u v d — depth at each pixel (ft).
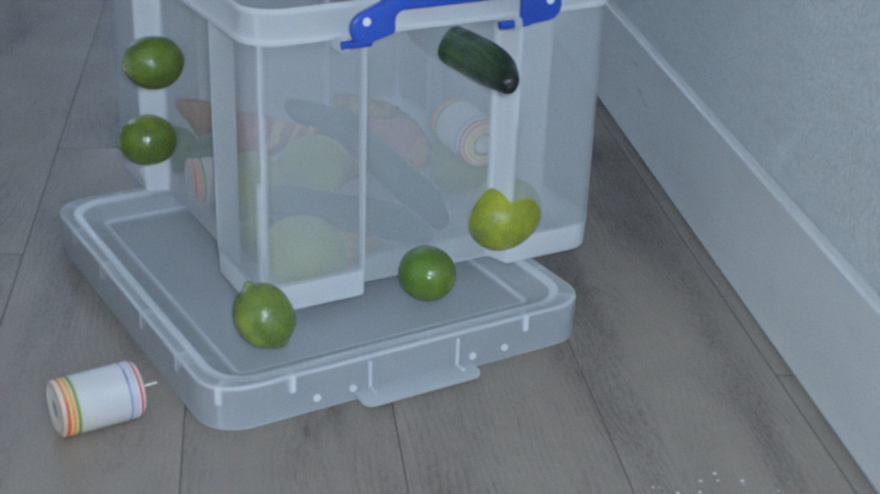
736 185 4.688
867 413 3.722
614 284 4.764
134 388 3.811
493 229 4.469
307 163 4.855
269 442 3.815
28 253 4.840
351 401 4.022
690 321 4.536
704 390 4.141
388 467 3.724
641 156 5.830
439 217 4.739
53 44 7.038
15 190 5.337
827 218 4.061
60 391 3.728
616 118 6.215
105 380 3.788
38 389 4.027
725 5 4.885
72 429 3.745
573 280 4.783
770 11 4.463
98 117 6.096
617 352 4.333
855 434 3.801
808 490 3.688
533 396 4.079
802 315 4.149
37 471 3.656
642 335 4.439
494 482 3.676
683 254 5.002
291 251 4.194
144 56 4.504
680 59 5.414
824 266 3.979
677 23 5.440
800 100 4.238
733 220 4.727
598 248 5.025
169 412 3.937
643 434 3.911
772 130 4.474
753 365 4.286
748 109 4.685
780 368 4.275
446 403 4.028
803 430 3.956
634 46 5.892
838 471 3.774
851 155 3.887
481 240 4.513
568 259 4.934
